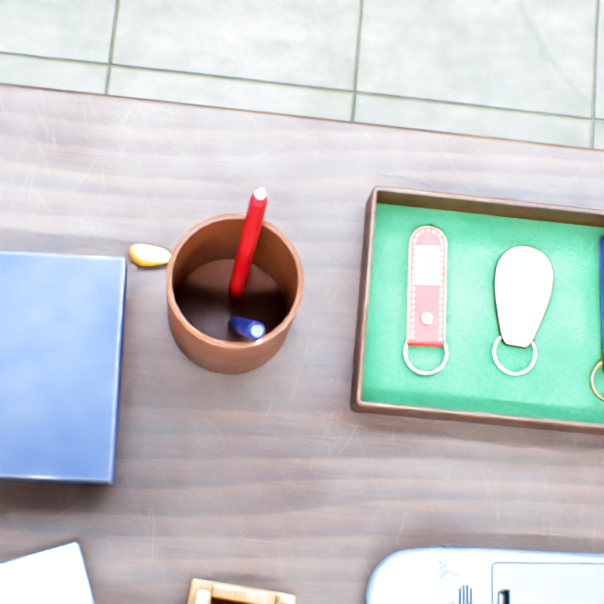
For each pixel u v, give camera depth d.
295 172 0.794
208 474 0.754
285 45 1.791
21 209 0.776
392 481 0.761
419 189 0.798
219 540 0.747
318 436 0.763
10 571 0.719
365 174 0.798
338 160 0.798
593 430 0.757
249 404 0.764
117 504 0.746
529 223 0.794
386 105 1.786
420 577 0.725
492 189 0.802
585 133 1.802
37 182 0.780
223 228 0.704
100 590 0.736
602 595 0.731
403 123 1.783
